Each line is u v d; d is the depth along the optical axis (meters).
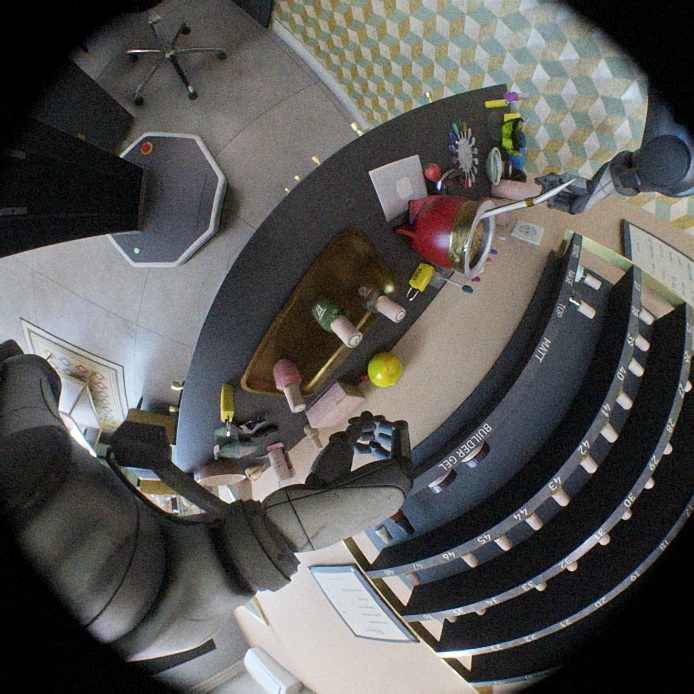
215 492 0.247
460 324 0.293
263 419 0.260
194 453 0.209
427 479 0.153
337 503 0.063
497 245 0.278
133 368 0.527
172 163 0.172
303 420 0.348
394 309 0.161
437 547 0.095
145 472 0.354
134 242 0.226
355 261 0.182
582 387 0.088
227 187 0.391
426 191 0.167
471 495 0.145
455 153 0.138
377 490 0.072
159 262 0.335
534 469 0.091
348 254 0.171
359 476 0.080
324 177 0.110
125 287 0.354
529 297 0.207
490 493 0.128
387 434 0.144
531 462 0.107
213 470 0.215
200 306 0.712
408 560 0.096
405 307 0.300
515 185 0.172
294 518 0.052
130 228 0.173
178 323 0.664
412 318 0.339
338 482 0.077
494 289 0.264
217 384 0.172
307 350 0.223
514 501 0.078
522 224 0.229
